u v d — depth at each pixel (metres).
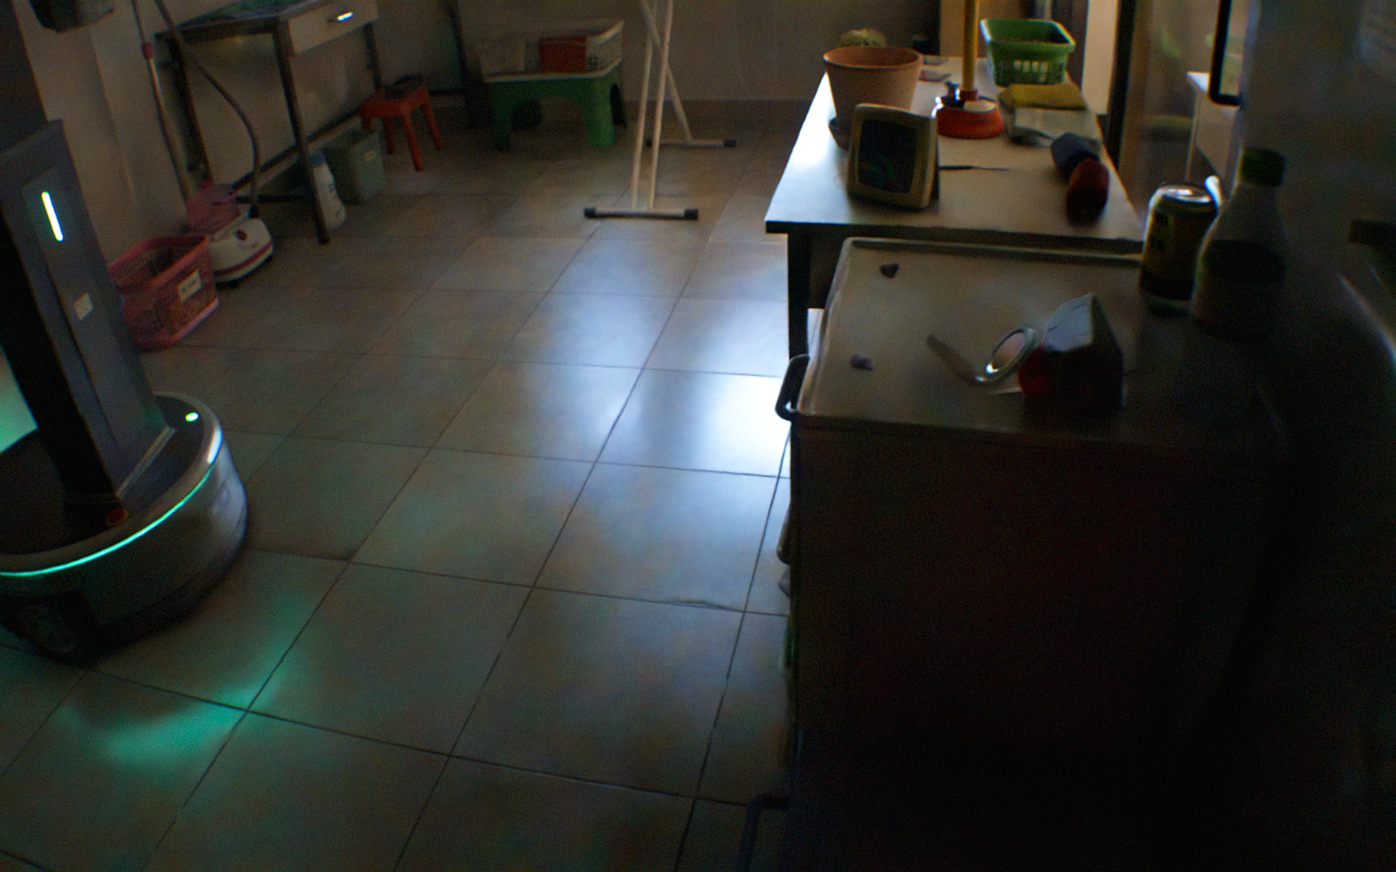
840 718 0.958
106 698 1.606
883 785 0.837
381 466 2.171
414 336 2.689
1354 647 0.623
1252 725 0.808
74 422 1.572
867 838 0.793
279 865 1.323
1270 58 0.845
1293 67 0.785
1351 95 0.664
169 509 1.660
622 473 2.091
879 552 0.832
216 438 1.834
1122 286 0.936
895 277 0.976
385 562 1.893
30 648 1.716
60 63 2.614
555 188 3.610
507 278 2.963
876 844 0.787
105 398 1.631
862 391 0.803
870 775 0.848
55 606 1.597
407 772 1.467
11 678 1.647
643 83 3.318
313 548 1.941
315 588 1.839
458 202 3.572
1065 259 0.989
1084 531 0.767
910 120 1.115
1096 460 0.720
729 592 1.767
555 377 2.445
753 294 2.755
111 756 1.493
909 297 0.938
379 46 4.330
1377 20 0.603
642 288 2.834
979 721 0.919
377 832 1.373
